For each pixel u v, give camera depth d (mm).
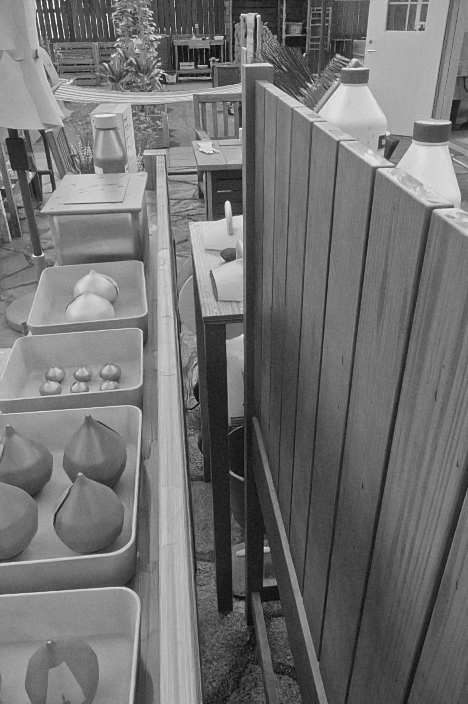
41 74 2641
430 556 359
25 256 4127
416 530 378
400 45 7233
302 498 760
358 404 484
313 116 592
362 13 13739
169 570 296
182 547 309
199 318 1776
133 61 6959
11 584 343
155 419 513
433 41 6986
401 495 400
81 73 12905
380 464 440
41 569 337
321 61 4901
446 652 346
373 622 488
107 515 365
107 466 407
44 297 679
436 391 333
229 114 9459
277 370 883
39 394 545
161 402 422
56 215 705
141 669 319
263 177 883
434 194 345
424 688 385
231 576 1604
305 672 813
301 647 831
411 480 380
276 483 981
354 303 474
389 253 389
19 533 362
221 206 3942
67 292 728
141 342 549
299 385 724
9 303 3475
